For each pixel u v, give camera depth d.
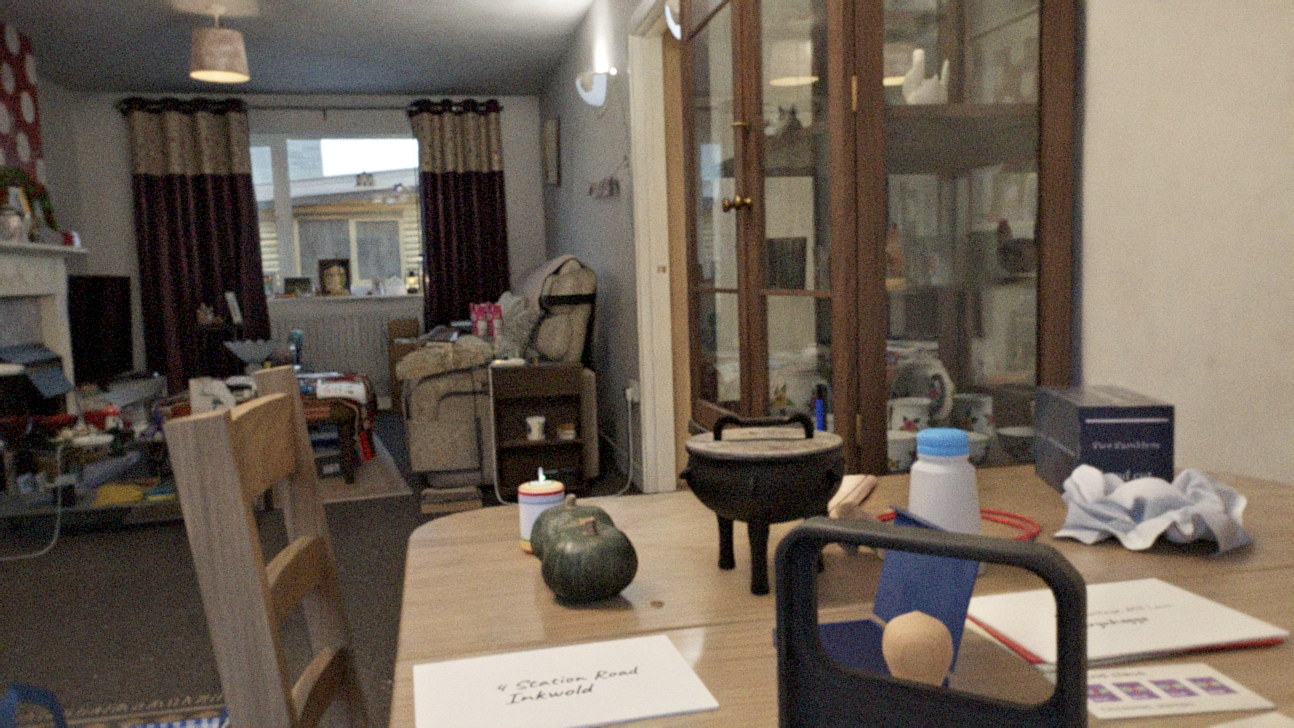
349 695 1.002
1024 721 0.265
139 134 7.213
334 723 1.001
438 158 7.796
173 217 7.317
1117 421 0.957
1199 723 0.523
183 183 7.340
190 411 4.651
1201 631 0.631
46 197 5.677
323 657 0.965
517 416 4.521
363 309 7.791
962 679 0.584
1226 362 1.174
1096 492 0.887
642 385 4.478
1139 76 1.290
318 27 5.610
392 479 5.003
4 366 3.831
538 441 4.423
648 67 4.347
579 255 6.213
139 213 7.265
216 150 7.439
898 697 0.284
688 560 0.842
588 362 6.079
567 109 6.389
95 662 2.715
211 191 7.353
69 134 7.182
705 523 0.965
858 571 0.795
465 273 7.902
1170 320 1.257
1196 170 1.204
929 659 0.459
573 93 6.097
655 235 4.415
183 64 6.448
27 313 5.384
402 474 5.167
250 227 7.438
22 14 5.220
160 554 3.786
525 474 4.550
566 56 6.305
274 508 4.488
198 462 0.623
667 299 4.475
